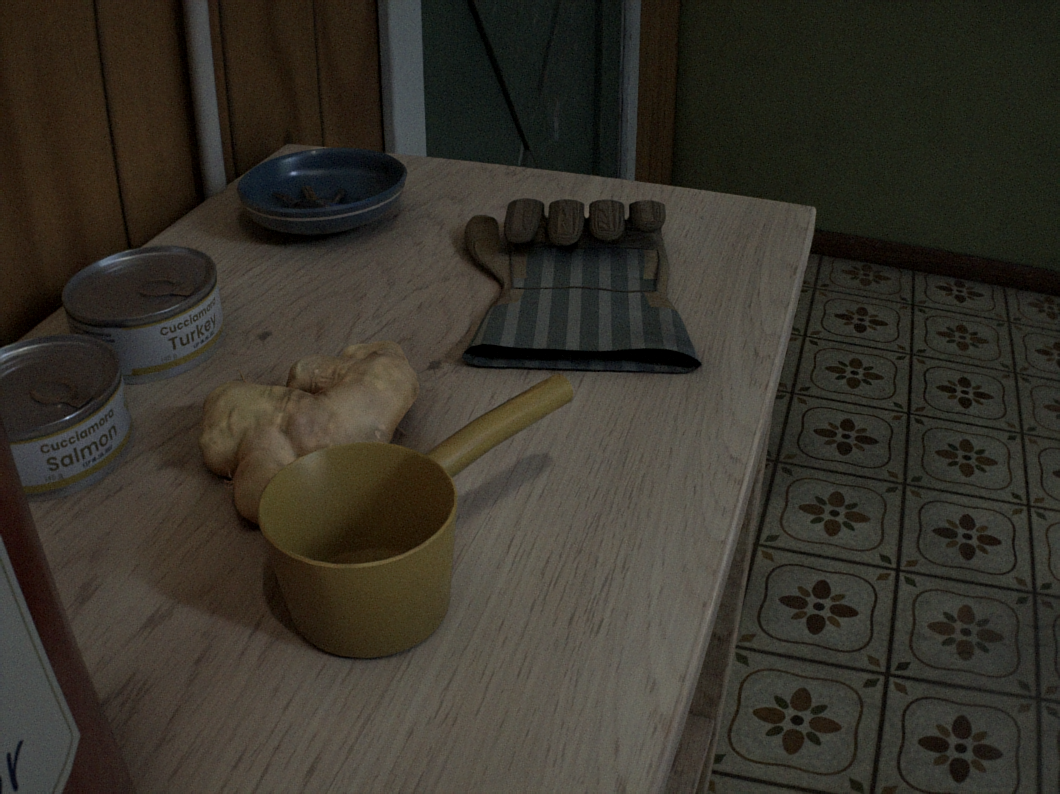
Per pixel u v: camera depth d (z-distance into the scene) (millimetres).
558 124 1647
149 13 650
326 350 556
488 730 348
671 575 413
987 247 2405
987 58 2181
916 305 2339
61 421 434
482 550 426
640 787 328
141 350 520
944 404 1999
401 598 359
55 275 616
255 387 464
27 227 583
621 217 633
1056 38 2100
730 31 2351
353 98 956
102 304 530
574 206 642
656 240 652
